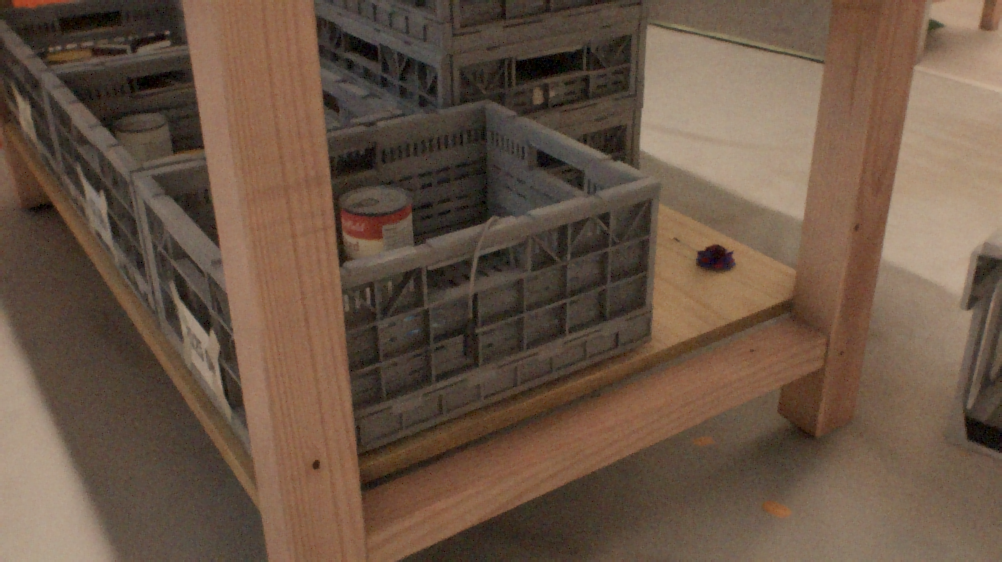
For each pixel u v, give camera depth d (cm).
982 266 102.3
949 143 199.8
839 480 108.0
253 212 63.1
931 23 278.9
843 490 106.6
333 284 68.5
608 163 97.5
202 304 87.7
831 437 114.8
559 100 122.8
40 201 171.4
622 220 97.2
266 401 69.6
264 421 71.5
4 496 106.4
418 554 98.4
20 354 131.5
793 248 158.2
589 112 124.8
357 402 83.9
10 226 167.2
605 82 125.9
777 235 162.5
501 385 91.6
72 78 126.3
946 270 151.3
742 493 106.2
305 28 60.5
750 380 101.6
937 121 211.6
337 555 78.0
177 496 106.3
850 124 97.2
